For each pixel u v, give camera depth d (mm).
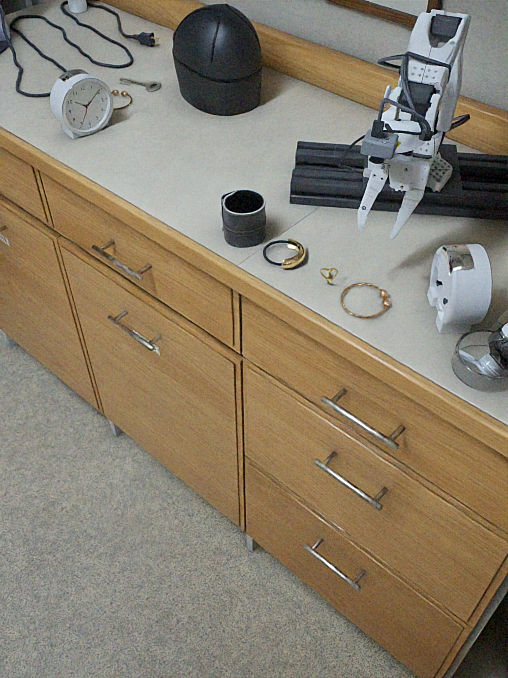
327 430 1032
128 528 1651
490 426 760
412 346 844
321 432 1048
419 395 812
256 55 1198
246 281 930
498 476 820
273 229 1009
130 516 1674
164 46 1456
